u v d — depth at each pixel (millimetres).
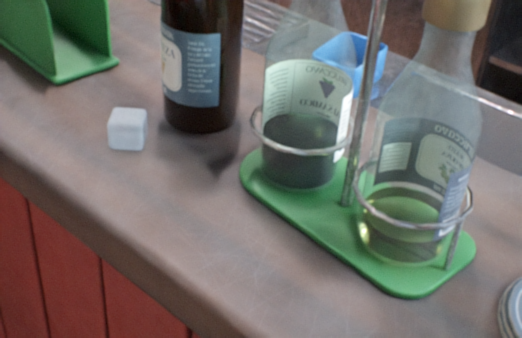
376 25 397
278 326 394
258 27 1113
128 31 681
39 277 722
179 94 523
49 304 730
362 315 404
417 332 396
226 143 536
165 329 570
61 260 660
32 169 501
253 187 486
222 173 505
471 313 410
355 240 448
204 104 524
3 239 743
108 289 613
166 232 452
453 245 417
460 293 422
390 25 2319
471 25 349
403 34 2299
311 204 475
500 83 2356
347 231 454
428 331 397
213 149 529
